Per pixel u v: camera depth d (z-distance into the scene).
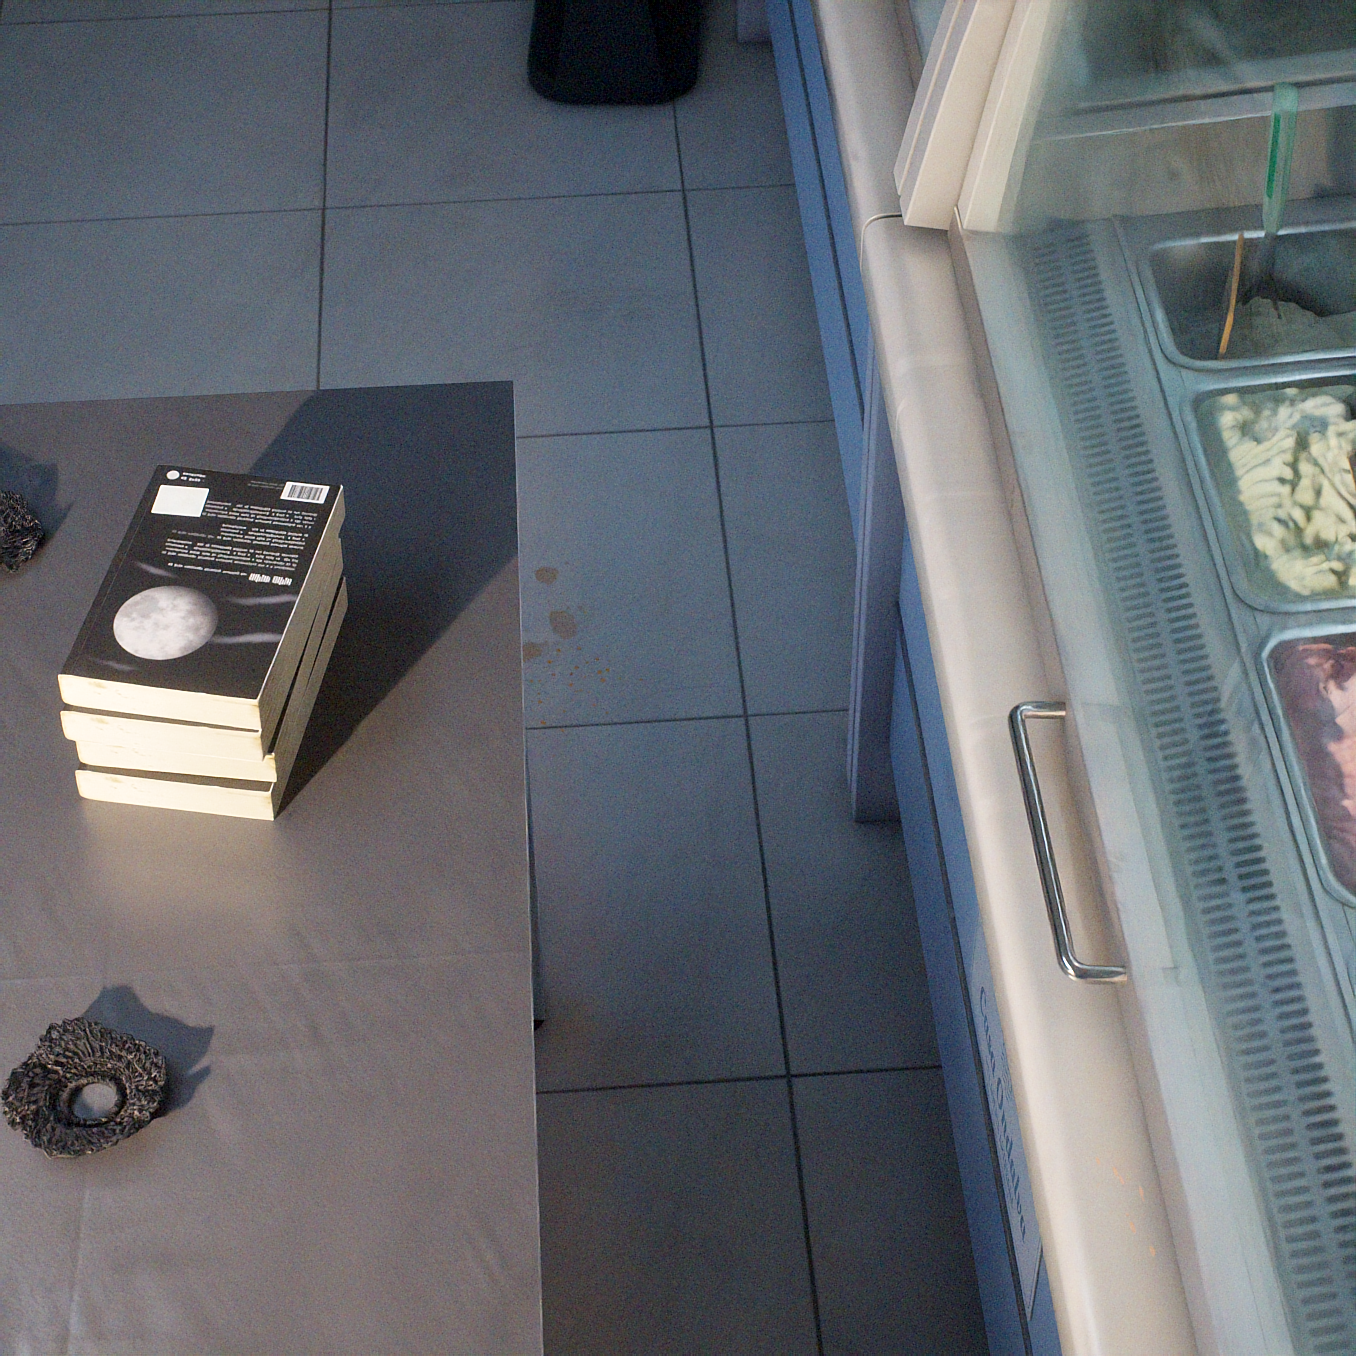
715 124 3.557
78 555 1.934
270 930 1.699
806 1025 2.558
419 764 1.793
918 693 2.401
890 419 2.130
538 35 3.648
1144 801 1.717
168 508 1.806
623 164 3.499
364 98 3.606
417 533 1.946
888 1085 2.510
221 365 3.231
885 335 2.146
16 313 3.303
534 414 3.164
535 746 2.805
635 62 3.537
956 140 2.143
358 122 3.569
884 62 2.388
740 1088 2.510
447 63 3.660
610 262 3.359
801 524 3.031
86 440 2.019
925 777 2.359
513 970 1.675
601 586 2.967
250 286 3.334
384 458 2.001
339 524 1.826
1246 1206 1.580
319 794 1.776
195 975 1.675
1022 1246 1.976
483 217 3.425
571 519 3.041
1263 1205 1.433
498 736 1.809
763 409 3.166
